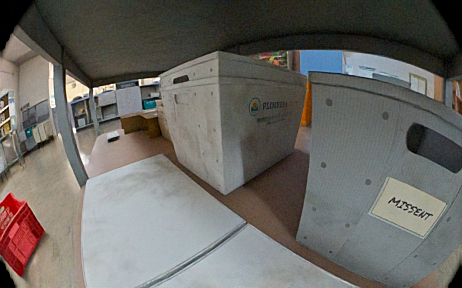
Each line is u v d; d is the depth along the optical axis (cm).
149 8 24.3
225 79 25.6
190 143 43.3
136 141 85.3
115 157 63.4
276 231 28.5
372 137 11.2
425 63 13.7
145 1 20.4
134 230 25.2
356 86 10.5
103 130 247.8
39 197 50.9
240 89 29.6
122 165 55.7
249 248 23.3
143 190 37.9
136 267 17.9
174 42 58.0
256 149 42.5
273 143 48.7
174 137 51.4
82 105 308.1
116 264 17.3
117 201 32.6
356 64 376.9
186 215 30.6
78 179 38.0
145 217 29.0
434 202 5.4
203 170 43.7
